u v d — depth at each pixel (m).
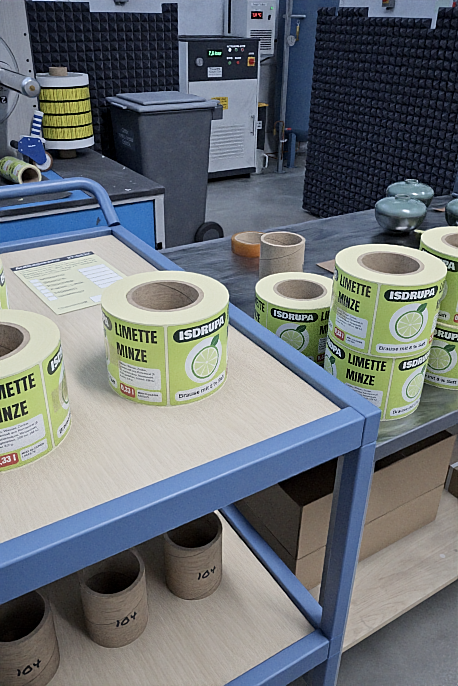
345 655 1.427
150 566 0.938
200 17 5.239
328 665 0.849
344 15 3.730
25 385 0.541
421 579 1.344
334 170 4.146
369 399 0.817
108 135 3.661
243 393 0.690
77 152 3.248
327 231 1.541
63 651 0.812
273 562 0.933
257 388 0.699
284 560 1.280
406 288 0.730
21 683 0.744
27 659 0.728
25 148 2.760
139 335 0.623
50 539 0.481
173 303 0.722
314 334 0.926
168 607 0.874
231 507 1.035
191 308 0.646
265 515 1.305
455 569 1.369
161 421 0.640
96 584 0.853
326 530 1.245
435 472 1.393
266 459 0.575
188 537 0.934
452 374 0.891
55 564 0.487
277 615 0.865
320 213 4.368
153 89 3.675
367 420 0.638
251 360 0.755
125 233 1.134
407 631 1.485
